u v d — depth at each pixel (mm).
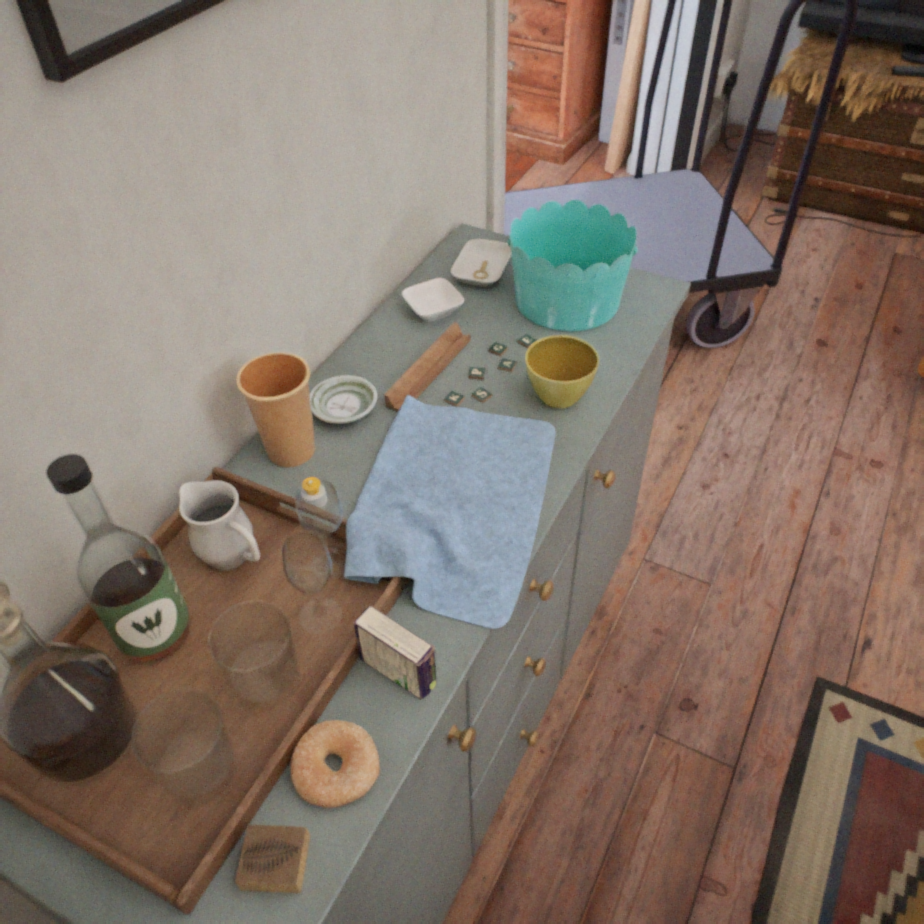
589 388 1203
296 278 1140
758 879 1489
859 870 1490
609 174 3244
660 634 1837
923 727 1669
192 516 966
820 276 2746
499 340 1283
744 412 2313
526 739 1504
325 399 1185
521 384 1212
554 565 1207
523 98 3224
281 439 1065
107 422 913
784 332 2550
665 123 3052
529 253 1358
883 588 1905
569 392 1125
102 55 732
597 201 2542
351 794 790
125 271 865
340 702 875
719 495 2108
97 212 810
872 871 1488
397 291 1378
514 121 3309
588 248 1367
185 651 915
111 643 924
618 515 1597
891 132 2736
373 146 1201
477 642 921
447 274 1408
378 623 856
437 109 1330
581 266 1392
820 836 1531
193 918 737
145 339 923
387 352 1270
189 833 781
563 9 2922
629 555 1986
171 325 953
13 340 773
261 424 1051
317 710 851
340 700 877
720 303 2348
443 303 1343
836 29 2789
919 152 2728
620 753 1654
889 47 2805
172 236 908
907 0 2703
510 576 977
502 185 1636
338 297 1251
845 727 1673
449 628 934
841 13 2765
